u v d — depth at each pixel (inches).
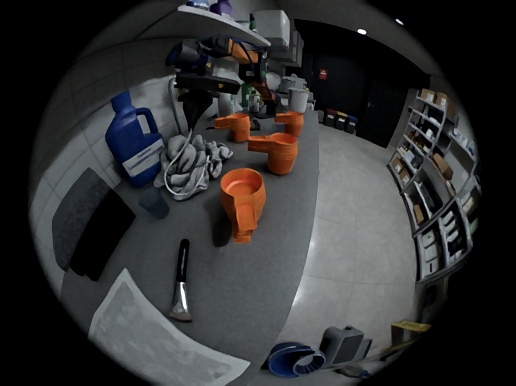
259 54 12.66
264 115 28.08
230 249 9.29
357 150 91.69
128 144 9.74
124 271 6.59
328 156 81.39
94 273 4.74
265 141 12.28
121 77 7.65
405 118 75.46
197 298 6.63
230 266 8.42
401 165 62.14
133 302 5.05
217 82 7.54
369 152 92.16
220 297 6.86
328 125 122.23
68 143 4.62
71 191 5.07
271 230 10.38
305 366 10.51
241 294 7.08
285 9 24.43
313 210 11.61
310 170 15.42
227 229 10.40
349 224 47.82
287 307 6.38
